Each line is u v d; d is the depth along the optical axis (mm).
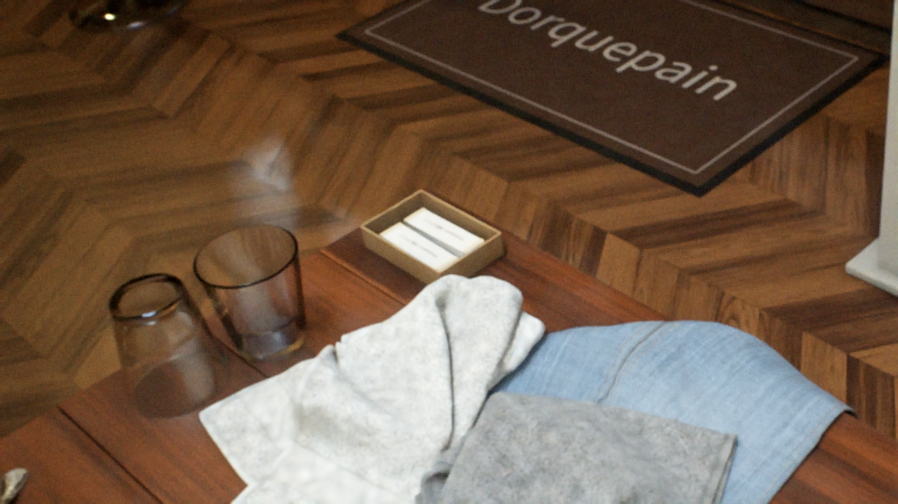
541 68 2999
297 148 2805
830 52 2965
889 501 915
